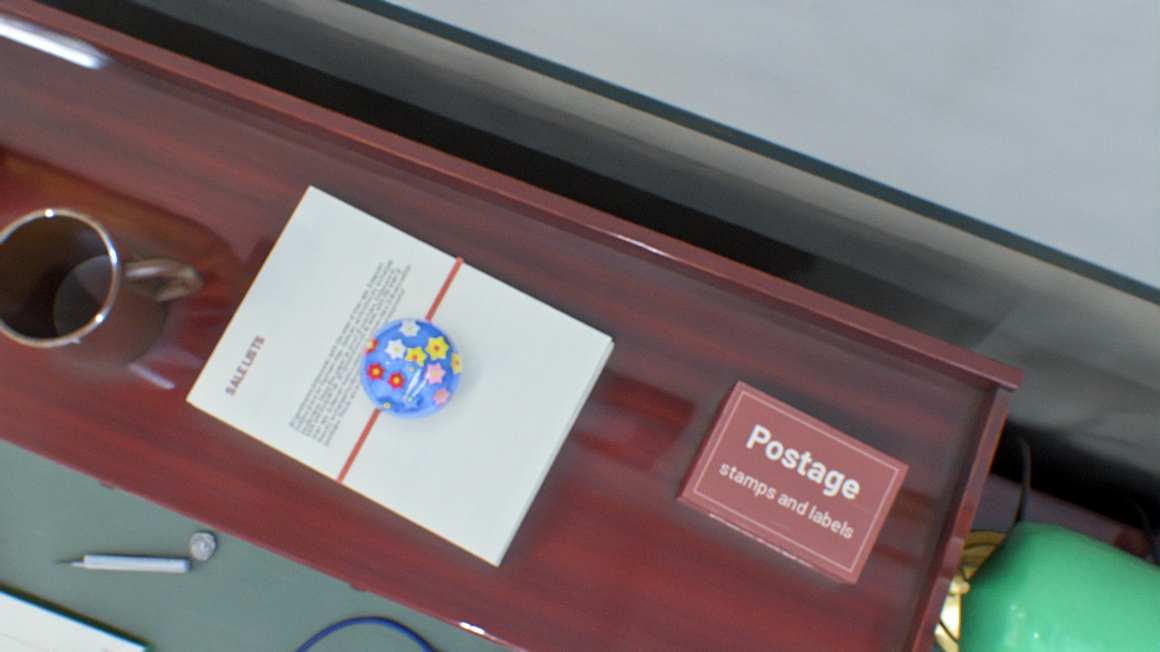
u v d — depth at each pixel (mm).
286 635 1072
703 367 767
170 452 754
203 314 771
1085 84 530
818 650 733
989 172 654
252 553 1086
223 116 797
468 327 748
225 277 776
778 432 714
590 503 750
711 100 705
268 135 795
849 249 860
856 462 711
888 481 709
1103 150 580
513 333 748
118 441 755
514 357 745
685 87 701
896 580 742
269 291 752
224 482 751
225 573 1082
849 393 764
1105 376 912
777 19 582
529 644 733
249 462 753
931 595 717
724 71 661
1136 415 978
